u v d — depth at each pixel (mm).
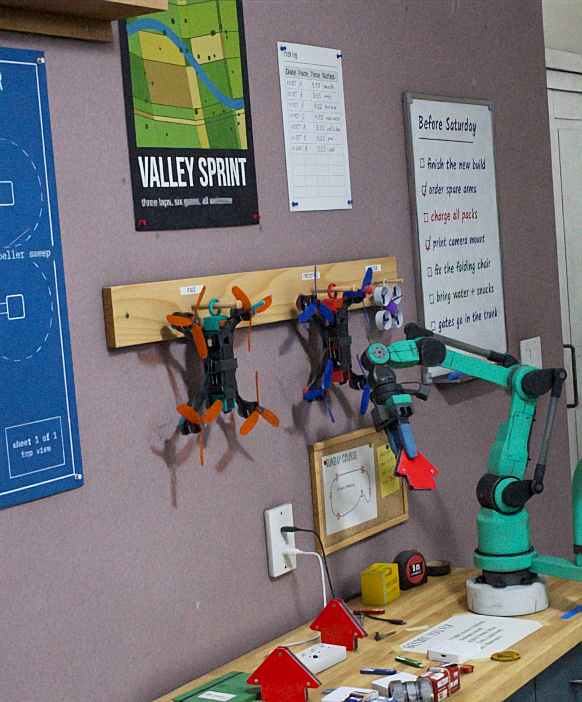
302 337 2543
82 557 2032
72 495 2017
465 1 3145
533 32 3466
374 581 2583
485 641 2308
